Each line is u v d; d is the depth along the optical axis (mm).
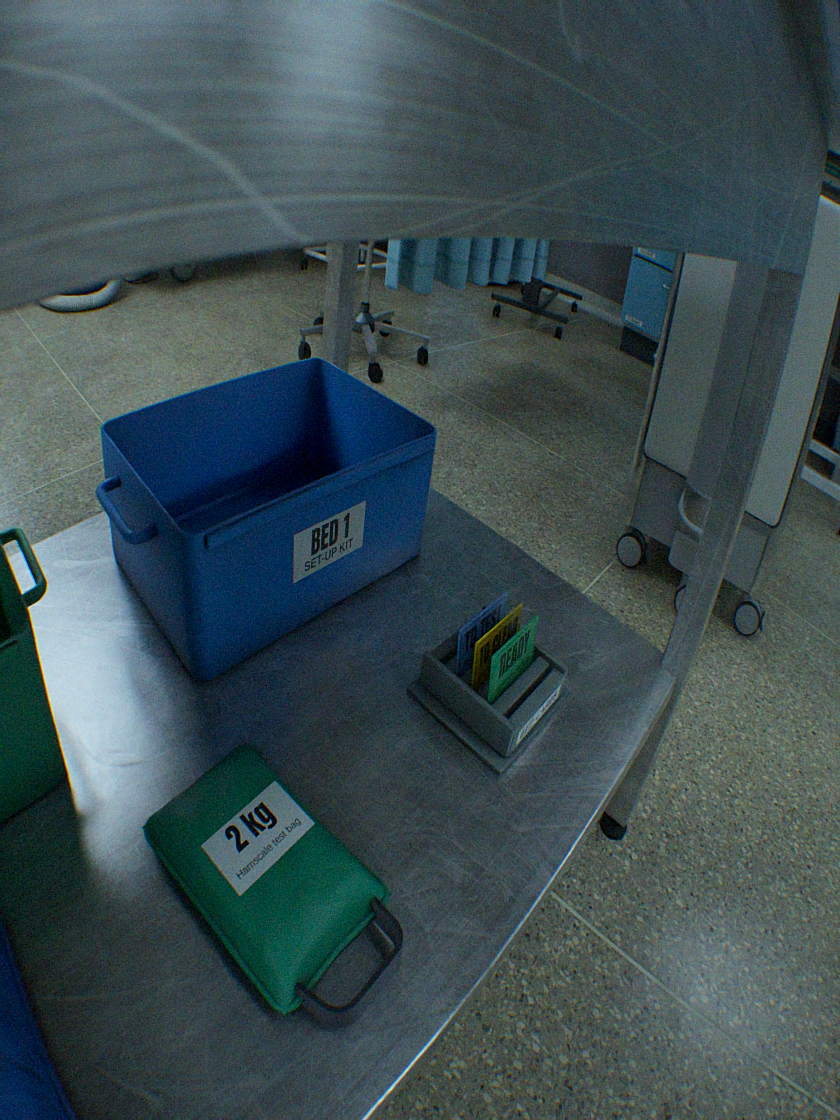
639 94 122
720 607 1445
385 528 779
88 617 657
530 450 1905
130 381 1849
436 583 829
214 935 432
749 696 1207
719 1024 673
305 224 69
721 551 680
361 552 758
